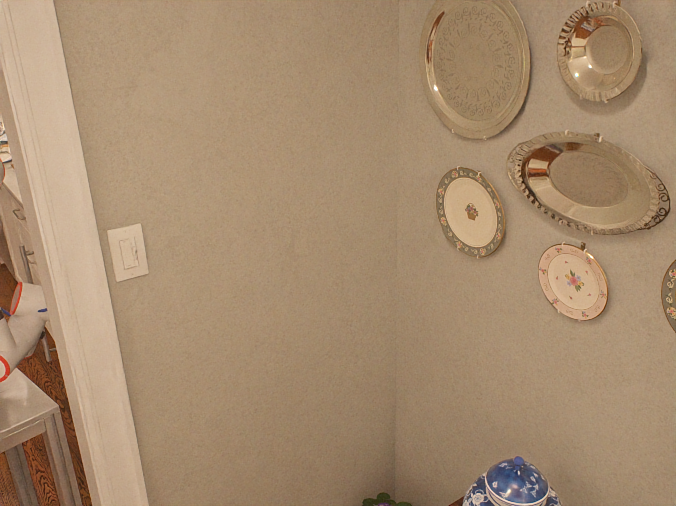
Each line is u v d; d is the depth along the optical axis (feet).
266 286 5.189
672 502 4.203
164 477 5.193
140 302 4.594
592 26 3.725
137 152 4.249
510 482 4.109
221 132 4.549
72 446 9.044
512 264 4.802
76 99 3.934
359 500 6.732
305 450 6.035
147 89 4.160
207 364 5.093
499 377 5.228
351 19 4.877
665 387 4.029
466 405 5.663
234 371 5.268
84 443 4.841
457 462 5.982
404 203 5.653
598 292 4.170
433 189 5.301
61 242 4.099
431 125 5.131
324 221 5.325
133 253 4.428
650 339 4.028
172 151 4.384
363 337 6.016
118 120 4.115
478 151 4.794
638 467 4.348
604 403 4.441
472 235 5.007
